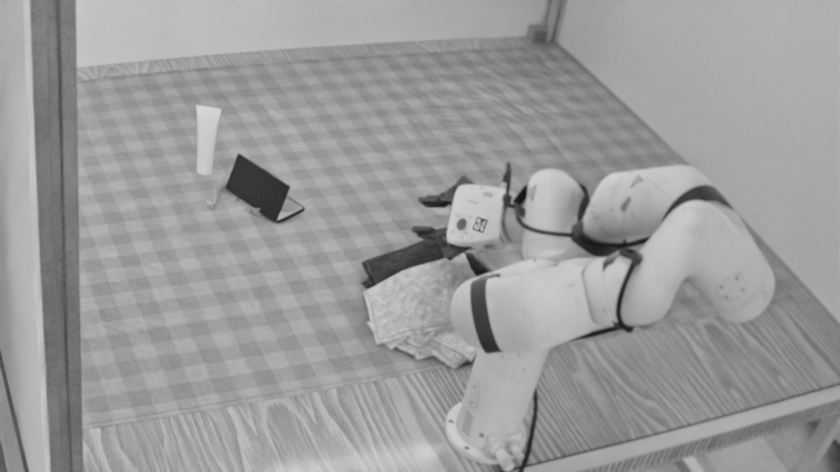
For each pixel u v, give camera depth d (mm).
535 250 1427
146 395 1610
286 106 2256
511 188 2053
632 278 1141
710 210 1073
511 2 2509
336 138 2165
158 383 1629
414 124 2220
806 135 1788
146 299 1774
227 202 1980
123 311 1750
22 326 1262
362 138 2169
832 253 1771
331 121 2215
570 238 1421
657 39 2184
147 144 2128
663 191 1185
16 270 1233
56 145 978
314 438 1552
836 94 1687
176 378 1638
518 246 1910
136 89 2294
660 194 1190
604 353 1699
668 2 2117
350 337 1715
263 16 2389
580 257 1357
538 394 1625
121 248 1874
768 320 1775
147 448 1533
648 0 2184
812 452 1839
